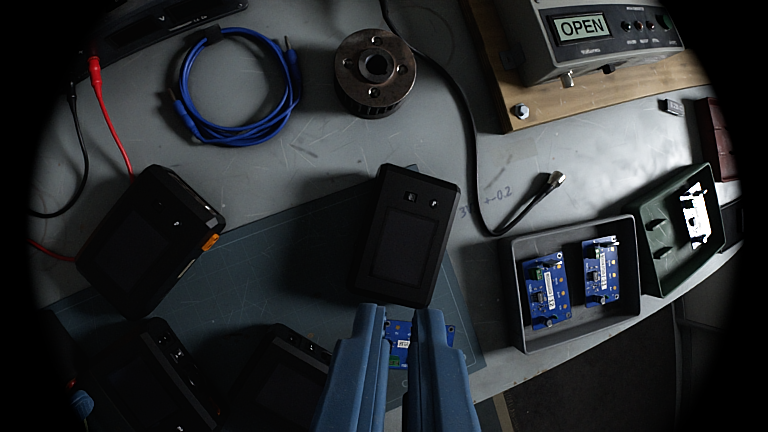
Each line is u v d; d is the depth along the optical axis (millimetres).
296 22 267
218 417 241
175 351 241
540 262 295
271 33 264
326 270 277
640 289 333
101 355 218
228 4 239
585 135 315
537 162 307
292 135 271
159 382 223
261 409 236
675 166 337
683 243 339
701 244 345
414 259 250
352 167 279
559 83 289
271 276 270
